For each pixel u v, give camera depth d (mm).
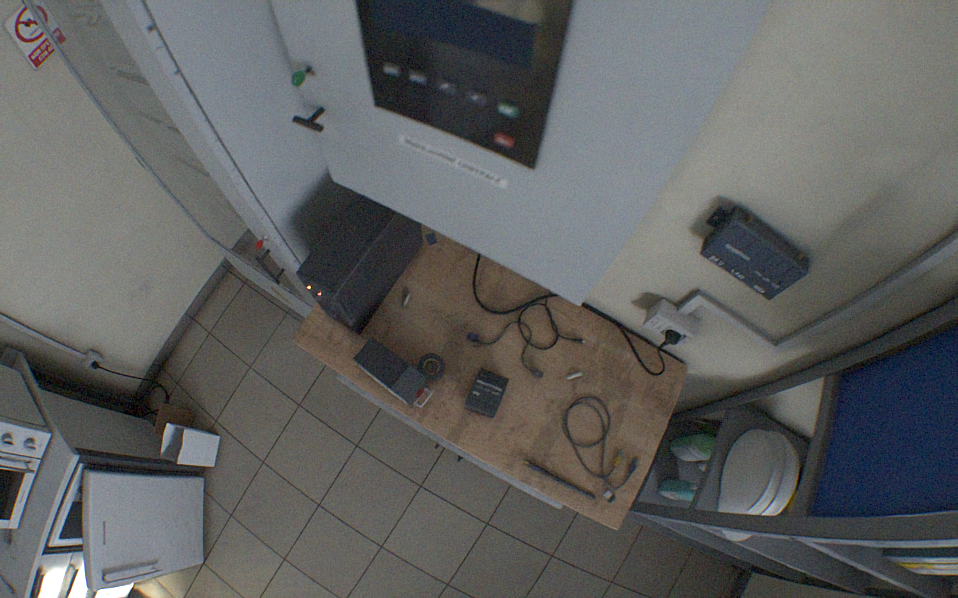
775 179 421
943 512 183
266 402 1783
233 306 1961
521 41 292
